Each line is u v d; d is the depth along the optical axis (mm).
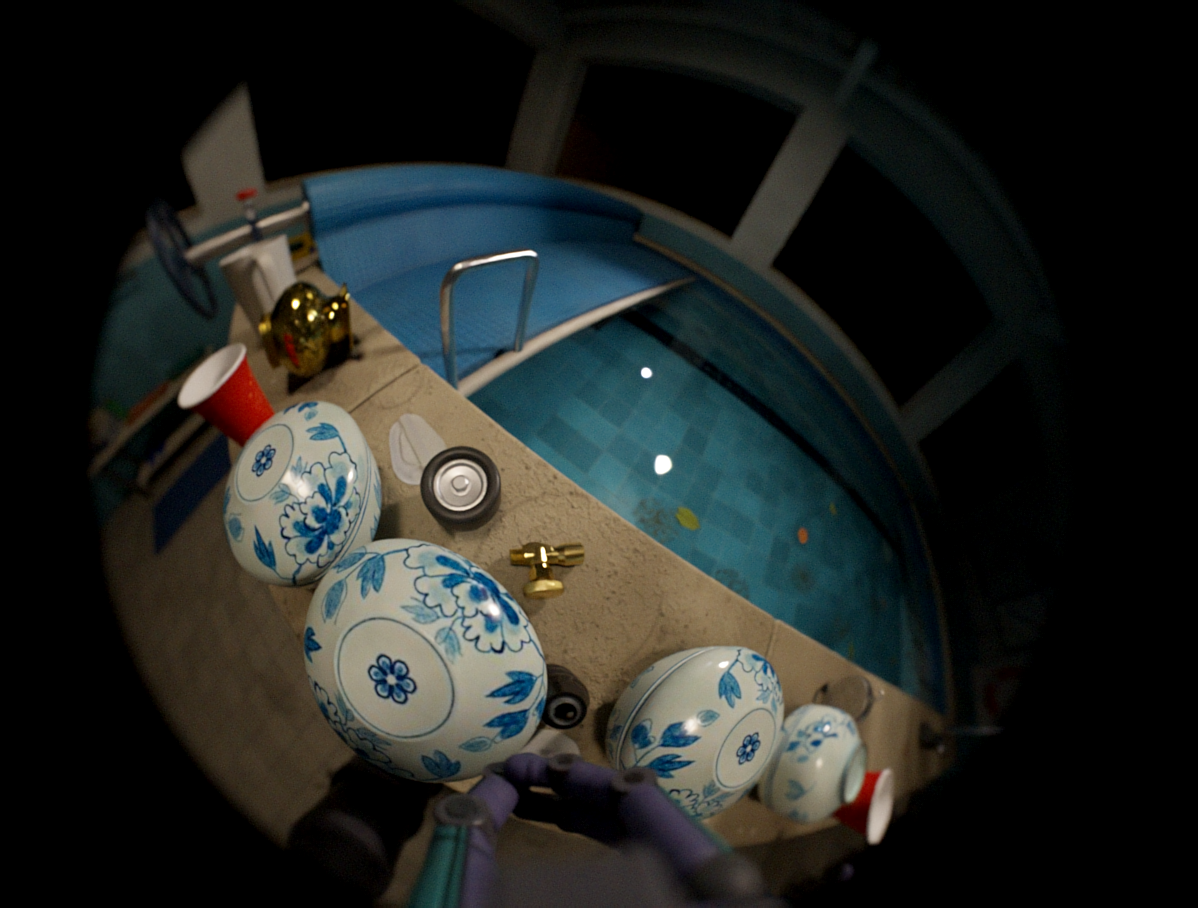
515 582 175
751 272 1570
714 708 76
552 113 1088
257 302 121
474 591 94
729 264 1638
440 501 153
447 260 668
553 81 757
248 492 53
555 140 1379
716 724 68
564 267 834
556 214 963
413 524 171
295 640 374
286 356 133
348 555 81
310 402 106
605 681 145
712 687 87
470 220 647
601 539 215
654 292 972
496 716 60
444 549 107
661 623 183
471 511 152
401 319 433
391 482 181
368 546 89
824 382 1548
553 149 1479
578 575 192
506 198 675
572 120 1344
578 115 1253
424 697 51
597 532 217
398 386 234
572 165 1917
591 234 1274
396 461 191
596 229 1283
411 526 169
